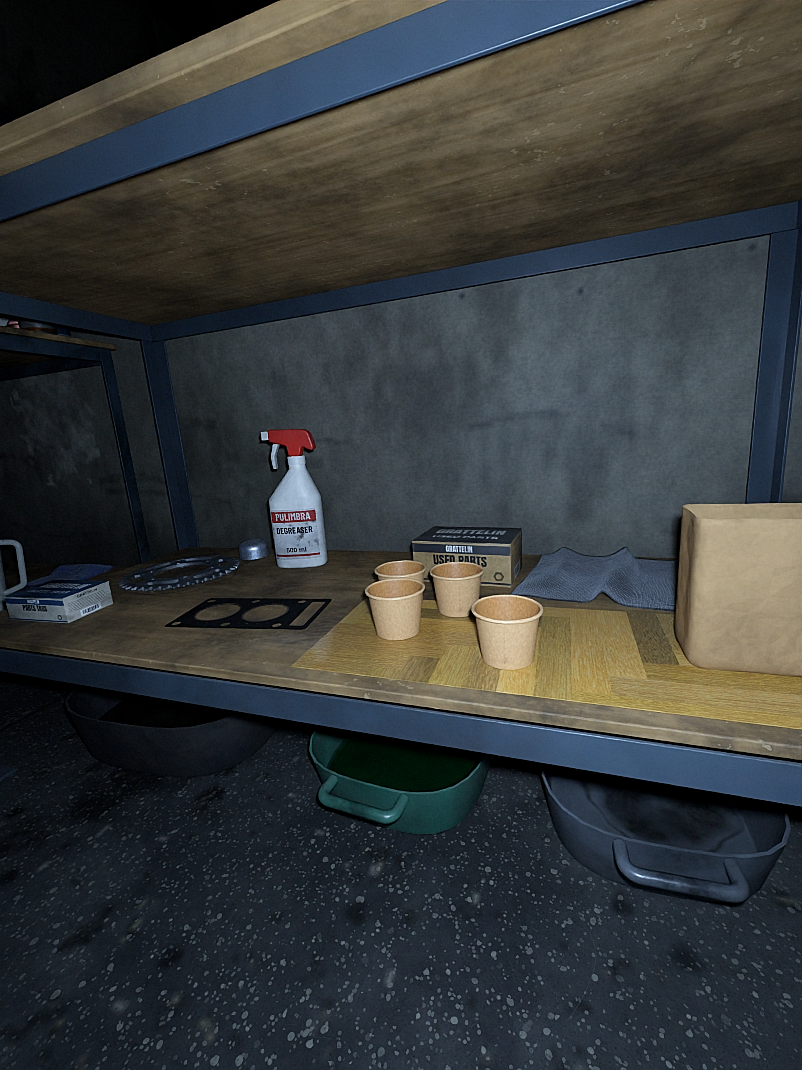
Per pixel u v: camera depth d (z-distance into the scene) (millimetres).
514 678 449
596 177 535
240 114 360
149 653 565
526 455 888
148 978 450
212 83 354
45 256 640
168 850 591
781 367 687
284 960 457
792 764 335
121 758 733
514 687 434
